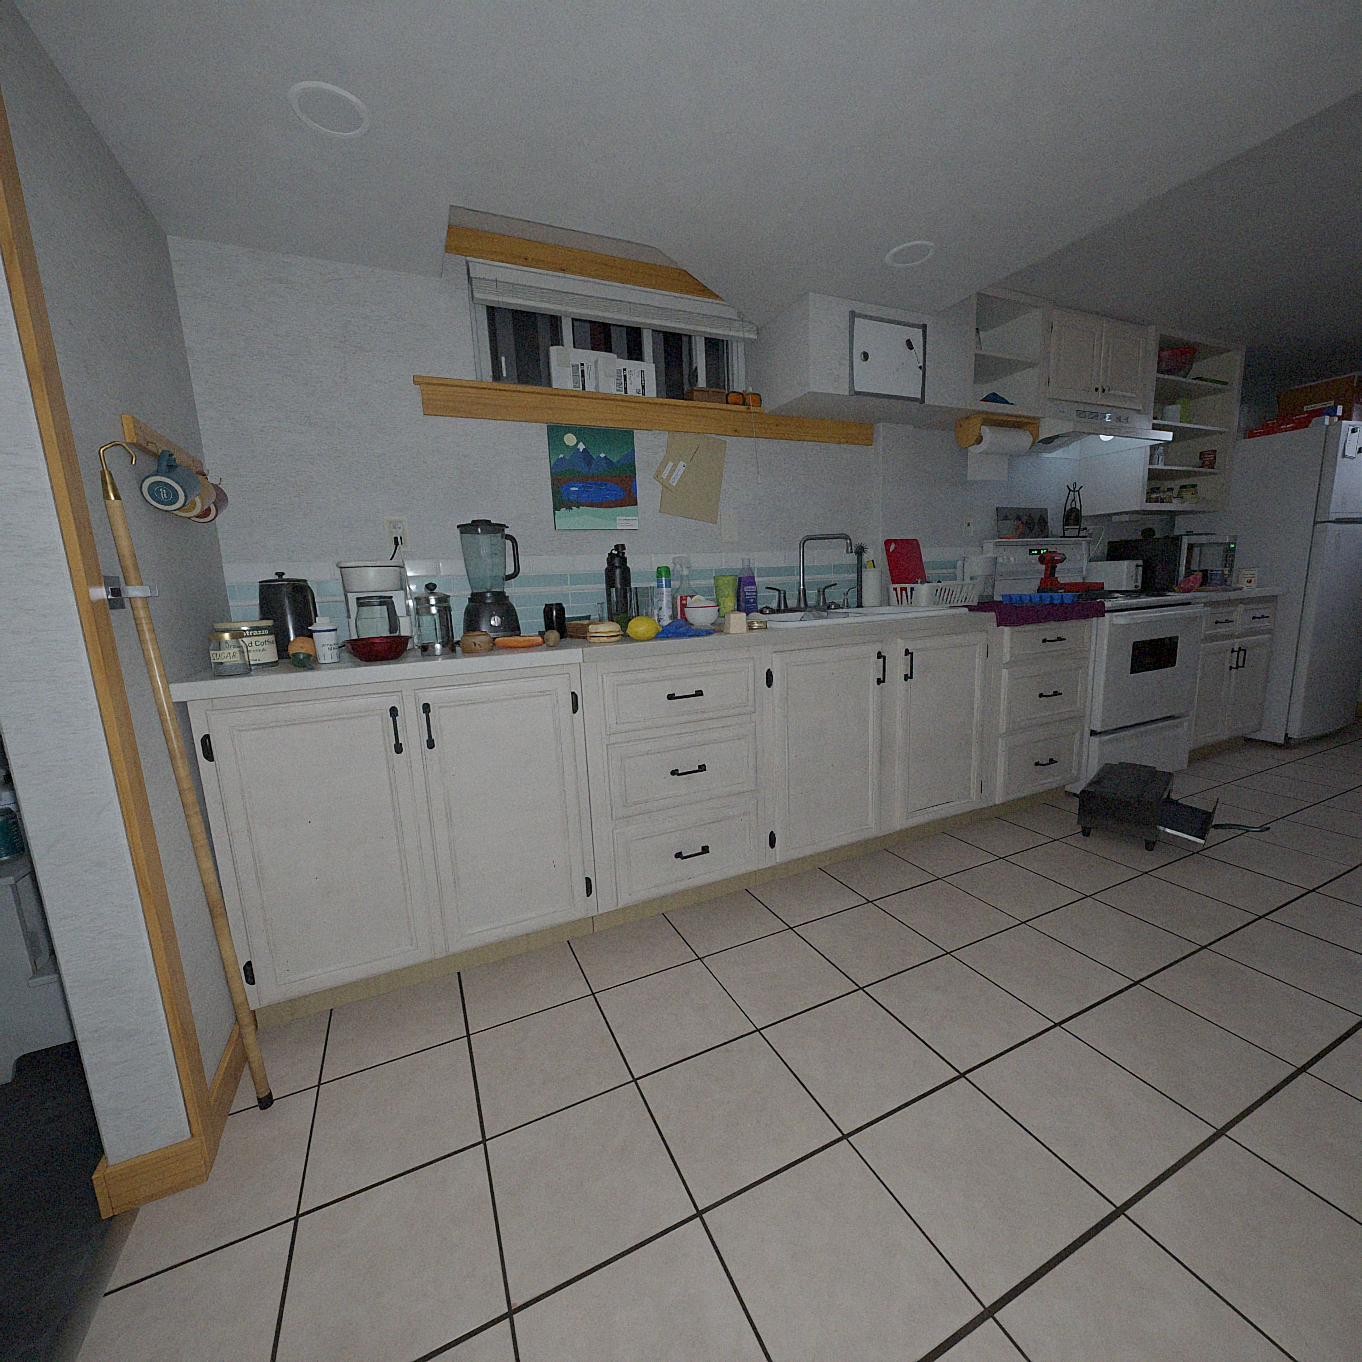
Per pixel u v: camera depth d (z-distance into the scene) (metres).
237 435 1.755
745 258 1.879
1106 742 2.718
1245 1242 0.955
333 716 1.420
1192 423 3.526
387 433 1.914
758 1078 1.309
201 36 1.064
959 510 3.001
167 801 1.201
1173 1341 0.838
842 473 2.672
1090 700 2.674
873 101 1.276
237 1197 1.097
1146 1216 0.999
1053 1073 1.289
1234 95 1.303
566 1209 1.051
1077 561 3.320
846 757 2.117
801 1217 1.021
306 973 1.474
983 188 1.584
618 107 1.262
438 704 1.515
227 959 1.216
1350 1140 1.113
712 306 2.317
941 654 2.245
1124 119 1.359
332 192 1.489
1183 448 3.579
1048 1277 0.919
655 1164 1.125
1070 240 1.856
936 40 1.136
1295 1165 1.072
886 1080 1.289
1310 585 3.215
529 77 1.179
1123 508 3.154
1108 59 1.196
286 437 1.804
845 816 2.154
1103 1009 1.467
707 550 2.445
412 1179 1.117
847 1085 1.281
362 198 1.516
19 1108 1.315
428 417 1.956
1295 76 1.259
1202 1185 1.045
